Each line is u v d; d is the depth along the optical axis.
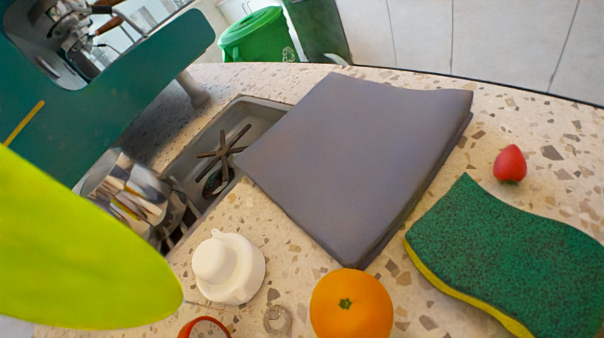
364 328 0.095
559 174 0.119
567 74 0.729
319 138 0.229
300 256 0.182
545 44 0.728
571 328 0.064
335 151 0.210
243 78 0.458
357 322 0.096
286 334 0.147
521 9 0.712
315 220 0.176
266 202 0.232
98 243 0.053
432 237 0.123
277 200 0.208
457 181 0.134
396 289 0.136
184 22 0.338
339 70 0.319
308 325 0.146
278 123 0.271
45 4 0.279
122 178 0.232
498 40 0.884
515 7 0.725
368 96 0.230
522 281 0.087
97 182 0.264
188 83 0.437
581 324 0.062
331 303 0.106
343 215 0.167
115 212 0.238
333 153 0.210
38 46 0.438
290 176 0.218
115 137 0.336
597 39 0.550
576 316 0.065
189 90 0.447
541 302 0.077
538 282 0.083
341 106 0.240
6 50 0.200
